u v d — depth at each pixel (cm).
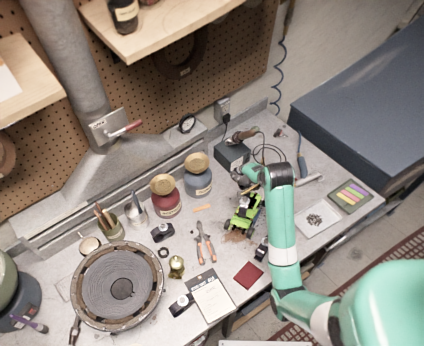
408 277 34.4
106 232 113.2
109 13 73.8
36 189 106.9
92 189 105.5
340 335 47.7
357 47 161.8
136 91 101.1
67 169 108.1
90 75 76.9
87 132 91.4
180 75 96.6
